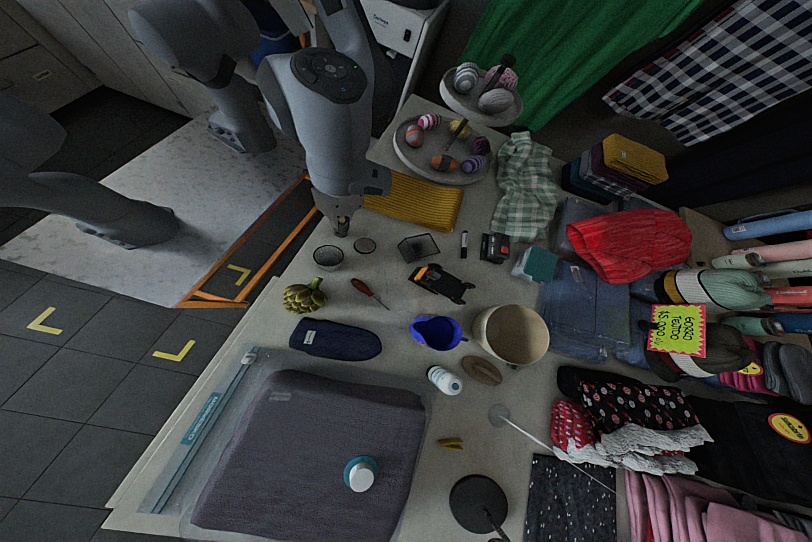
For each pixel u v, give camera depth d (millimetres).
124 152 1223
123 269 573
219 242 650
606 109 993
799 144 774
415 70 836
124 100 1317
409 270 621
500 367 595
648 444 486
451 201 671
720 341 606
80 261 557
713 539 453
